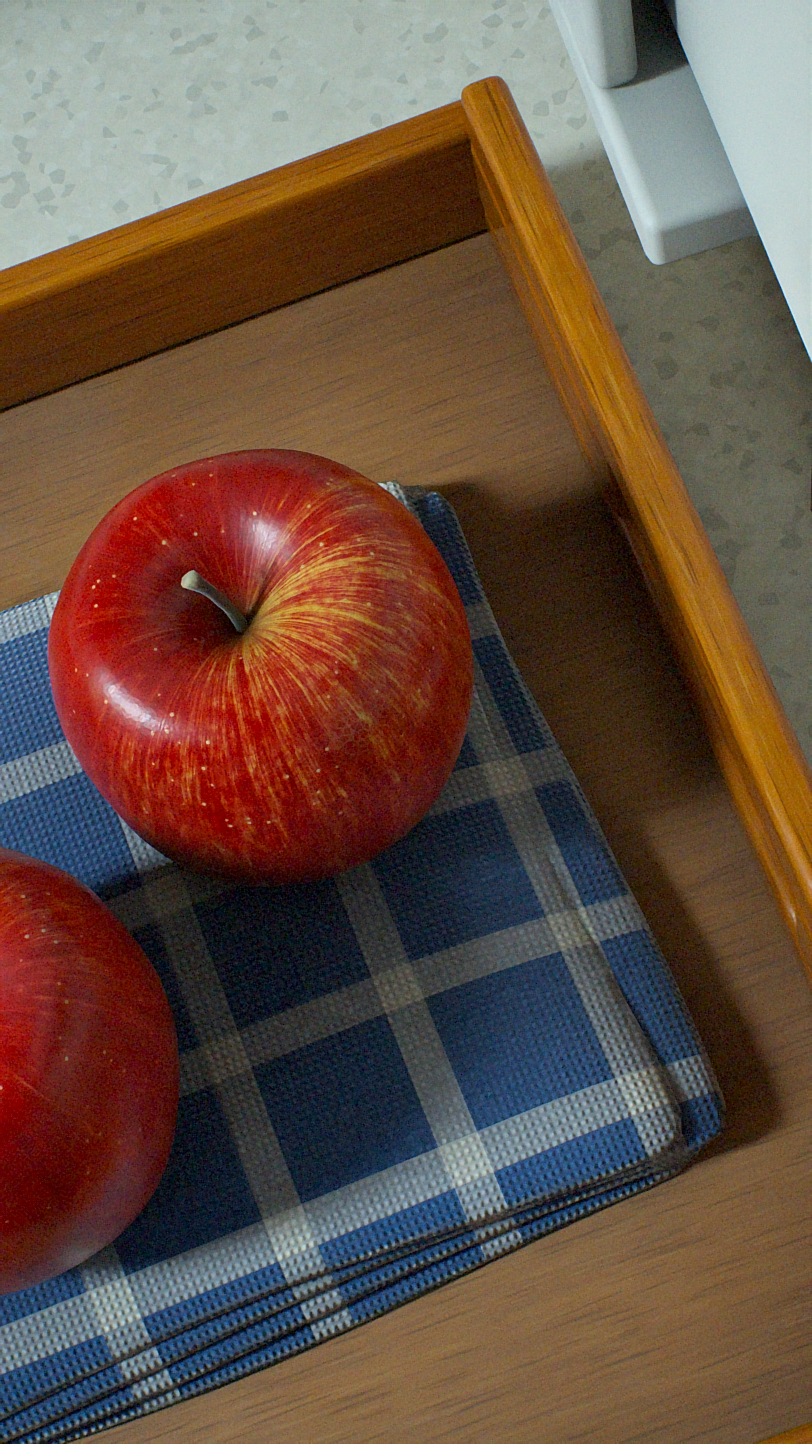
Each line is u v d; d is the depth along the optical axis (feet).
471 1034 1.542
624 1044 1.540
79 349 1.805
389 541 1.449
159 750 1.421
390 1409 1.528
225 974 1.577
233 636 1.472
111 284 1.752
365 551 1.436
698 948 1.612
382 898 1.587
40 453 1.827
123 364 1.846
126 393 1.836
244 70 1.966
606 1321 1.530
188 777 1.424
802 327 0.945
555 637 1.711
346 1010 1.557
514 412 1.783
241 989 1.572
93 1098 1.371
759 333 1.808
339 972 1.568
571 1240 1.552
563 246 1.620
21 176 1.958
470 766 1.630
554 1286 1.543
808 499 1.752
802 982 1.593
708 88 0.984
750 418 1.783
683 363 1.808
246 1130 1.538
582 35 1.012
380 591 1.431
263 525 1.455
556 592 1.723
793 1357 1.506
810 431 1.772
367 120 1.930
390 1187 1.520
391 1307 1.547
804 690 1.697
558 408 1.779
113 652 1.433
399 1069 1.538
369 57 1.953
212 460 1.486
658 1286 1.533
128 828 1.624
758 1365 1.507
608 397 1.573
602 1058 1.533
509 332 1.808
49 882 1.414
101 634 1.439
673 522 1.533
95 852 1.621
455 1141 1.522
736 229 1.022
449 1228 1.520
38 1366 1.516
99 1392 1.526
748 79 0.897
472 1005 1.550
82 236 1.927
